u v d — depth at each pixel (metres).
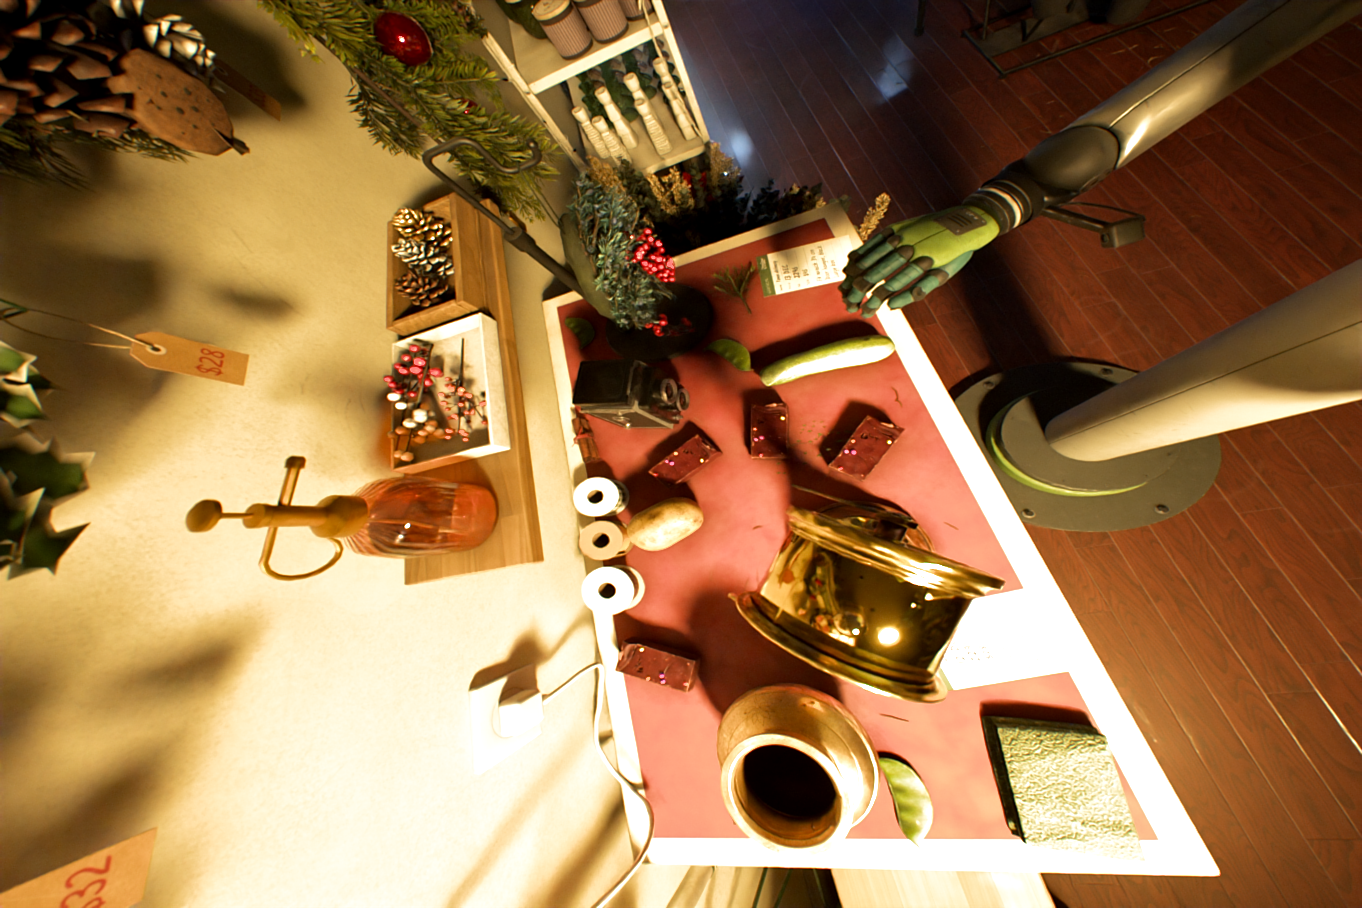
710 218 1.086
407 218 0.480
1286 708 0.864
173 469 0.292
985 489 0.498
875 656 0.205
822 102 1.700
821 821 0.370
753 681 0.510
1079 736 0.398
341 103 0.567
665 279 0.582
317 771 0.299
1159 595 0.971
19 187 0.278
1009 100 1.456
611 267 0.521
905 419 0.547
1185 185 1.211
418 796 0.347
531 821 0.425
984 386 1.167
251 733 0.278
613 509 0.614
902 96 1.593
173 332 0.320
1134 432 0.728
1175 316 1.124
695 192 1.123
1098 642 0.978
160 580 0.268
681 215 1.099
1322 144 1.140
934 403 0.542
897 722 0.458
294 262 0.425
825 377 0.595
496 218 0.448
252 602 0.302
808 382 0.601
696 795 0.493
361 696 0.339
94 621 0.240
